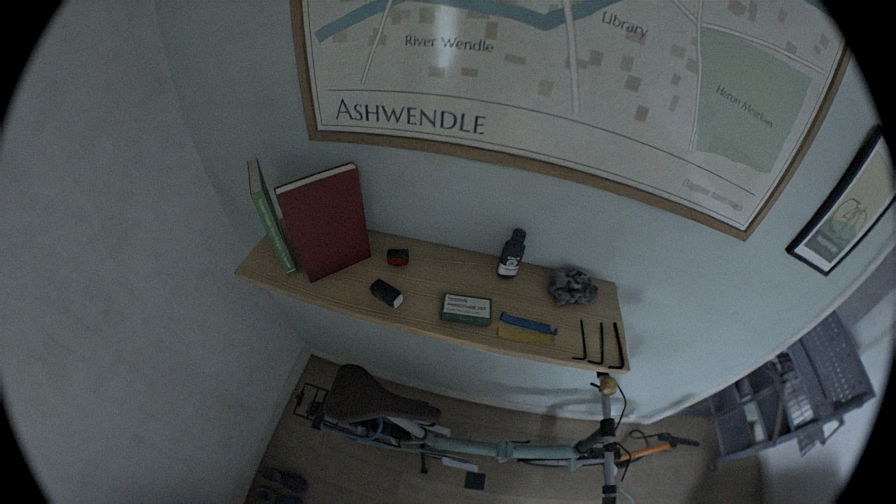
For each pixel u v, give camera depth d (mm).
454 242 653
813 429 444
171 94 458
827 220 256
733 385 1301
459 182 534
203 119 528
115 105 312
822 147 196
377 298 545
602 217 503
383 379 1533
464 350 1043
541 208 529
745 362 710
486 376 1189
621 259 561
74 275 298
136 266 485
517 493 1116
